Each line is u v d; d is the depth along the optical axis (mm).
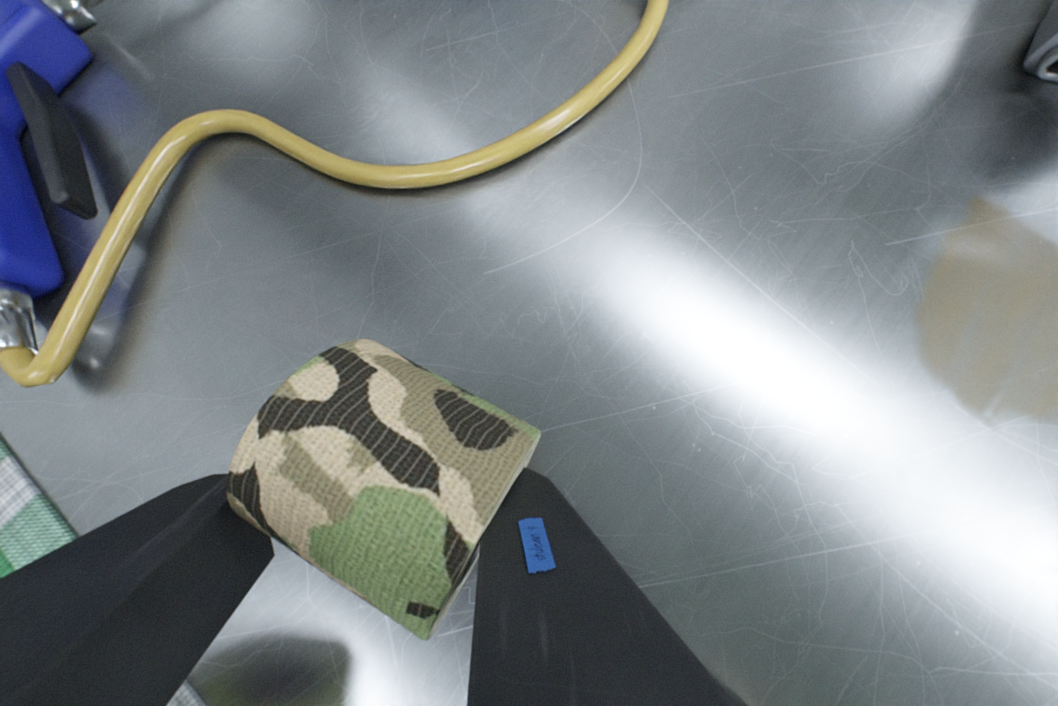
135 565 69
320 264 144
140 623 65
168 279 146
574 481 120
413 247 144
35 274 138
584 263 138
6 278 133
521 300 136
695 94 154
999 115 144
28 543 123
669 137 149
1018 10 155
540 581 66
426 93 162
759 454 119
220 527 84
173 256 149
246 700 110
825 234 136
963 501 113
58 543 123
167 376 137
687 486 118
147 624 66
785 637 107
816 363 125
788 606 109
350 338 136
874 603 108
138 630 65
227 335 139
